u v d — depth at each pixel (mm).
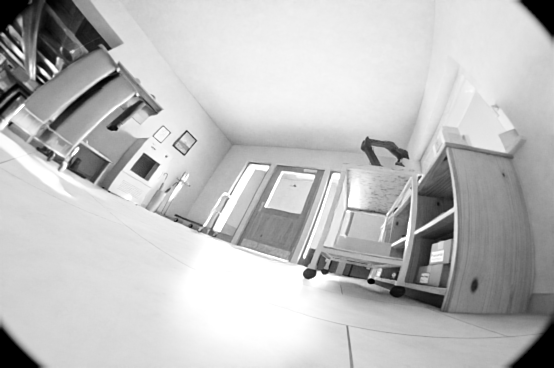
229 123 4024
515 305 193
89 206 410
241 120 3800
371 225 2717
